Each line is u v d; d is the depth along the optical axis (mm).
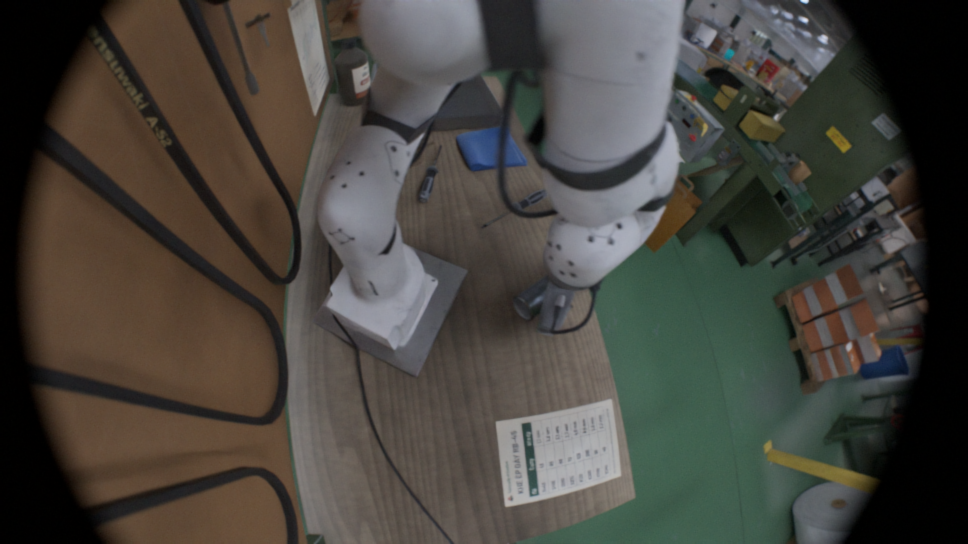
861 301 892
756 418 1200
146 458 100
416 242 560
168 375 148
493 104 757
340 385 432
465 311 511
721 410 1227
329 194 237
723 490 1002
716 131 1128
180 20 124
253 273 328
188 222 195
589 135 144
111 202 82
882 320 1849
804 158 975
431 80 128
